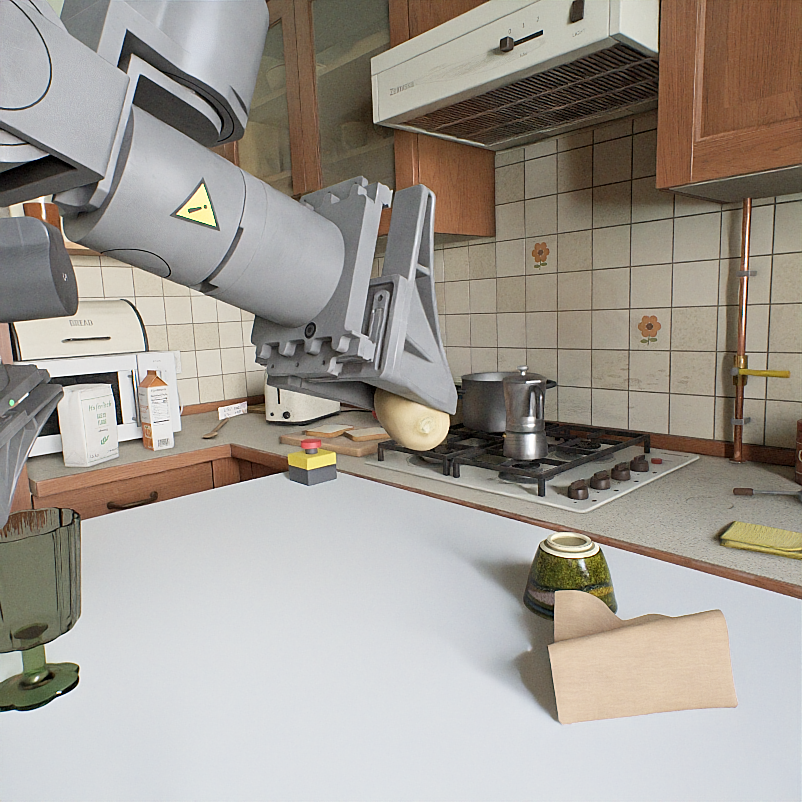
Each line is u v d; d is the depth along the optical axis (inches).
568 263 64.15
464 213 66.36
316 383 13.97
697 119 42.22
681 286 56.45
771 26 38.65
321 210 12.51
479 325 73.42
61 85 7.50
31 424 20.42
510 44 45.11
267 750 18.95
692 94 42.15
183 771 18.28
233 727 20.06
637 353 60.10
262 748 19.04
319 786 17.45
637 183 58.12
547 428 61.97
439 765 18.03
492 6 46.38
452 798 16.83
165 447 68.83
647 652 19.96
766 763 17.75
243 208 10.09
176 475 67.85
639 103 54.79
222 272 10.31
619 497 45.49
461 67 49.02
